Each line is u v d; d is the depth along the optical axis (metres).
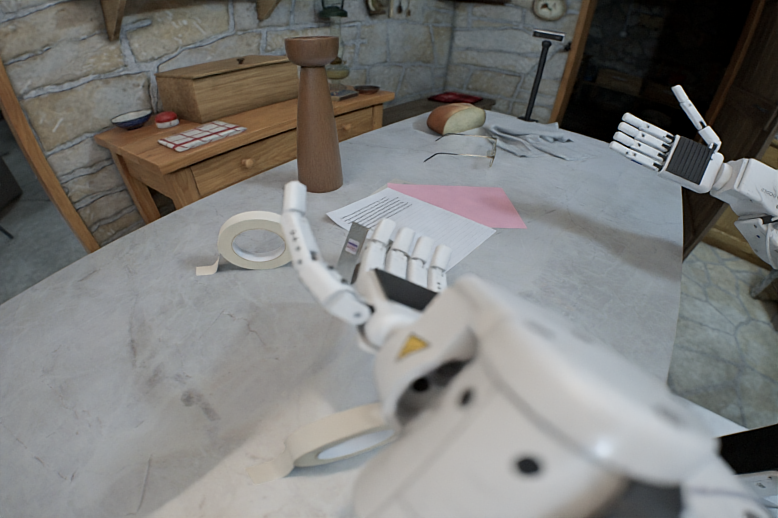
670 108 4.085
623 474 0.063
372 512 0.094
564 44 1.918
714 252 1.749
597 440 0.063
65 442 0.247
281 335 0.379
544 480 0.069
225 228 0.396
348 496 0.246
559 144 0.887
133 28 0.862
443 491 0.082
